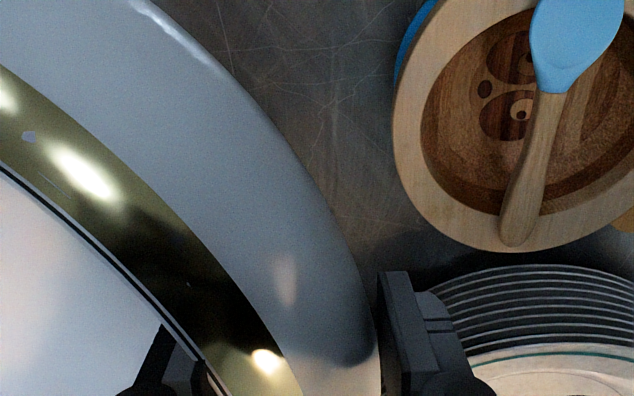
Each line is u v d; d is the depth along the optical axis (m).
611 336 0.284
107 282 0.220
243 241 0.094
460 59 0.250
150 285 0.088
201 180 0.090
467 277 0.337
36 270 0.226
